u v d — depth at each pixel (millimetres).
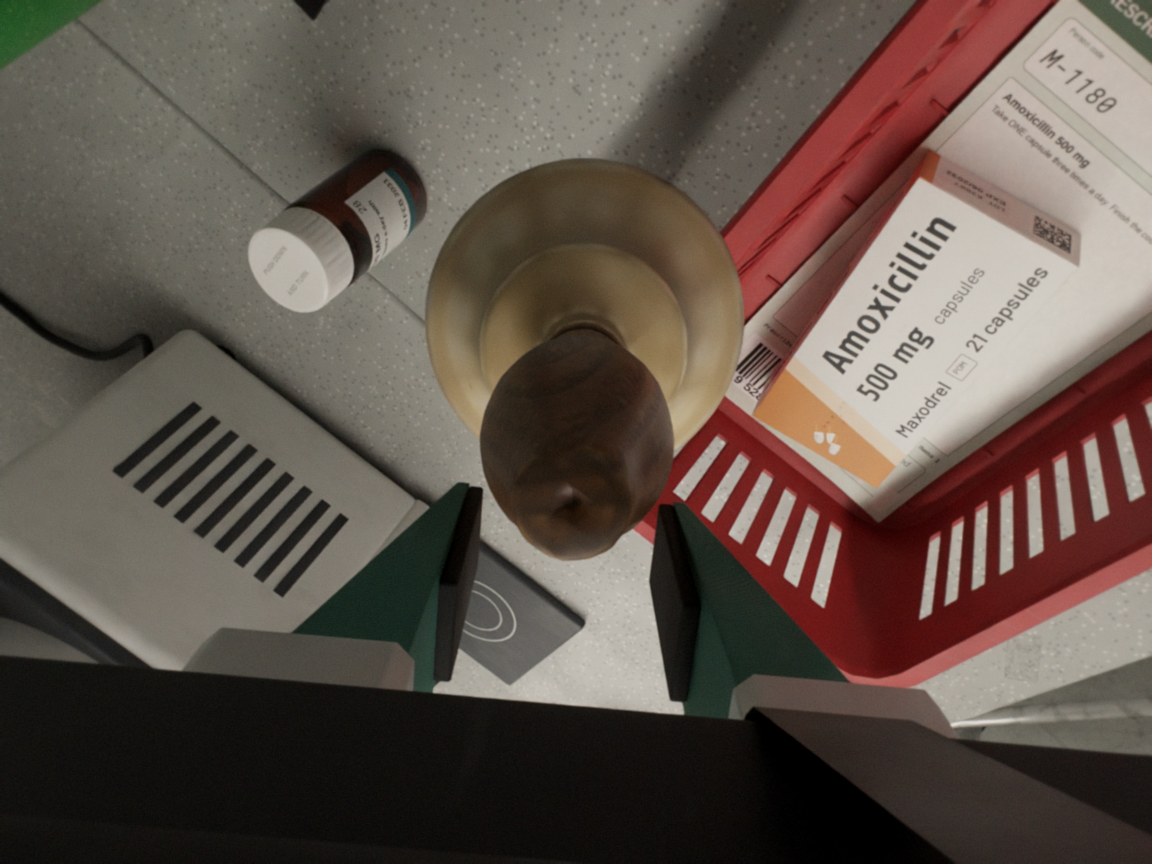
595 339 133
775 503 433
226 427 519
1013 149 328
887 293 350
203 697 59
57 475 461
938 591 402
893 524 445
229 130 462
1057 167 326
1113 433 359
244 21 422
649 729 60
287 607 483
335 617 89
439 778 54
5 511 440
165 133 479
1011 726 1790
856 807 55
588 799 53
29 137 518
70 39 466
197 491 492
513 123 401
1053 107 316
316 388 550
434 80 403
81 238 551
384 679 74
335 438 552
